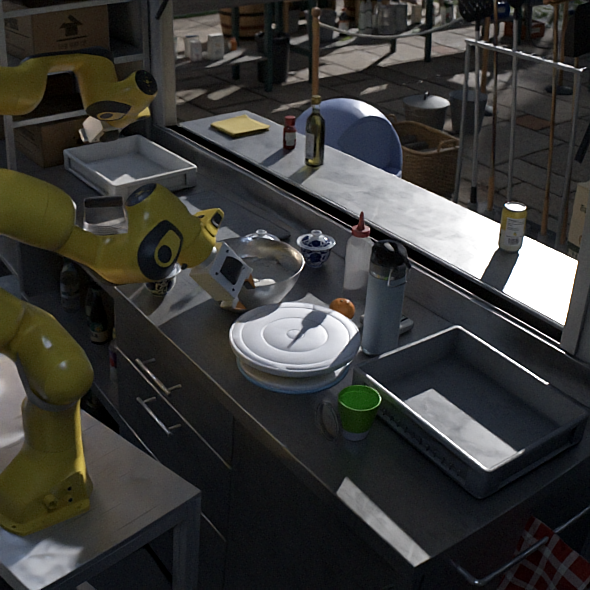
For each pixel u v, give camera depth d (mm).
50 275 3095
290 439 1496
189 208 2529
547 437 1277
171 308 2002
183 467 1968
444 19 7598
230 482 1751
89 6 2887
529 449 1258
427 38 7478
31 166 3092
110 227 2469
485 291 1743
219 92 7021
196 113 6512
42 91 1929
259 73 7209
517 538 1284
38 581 1391
